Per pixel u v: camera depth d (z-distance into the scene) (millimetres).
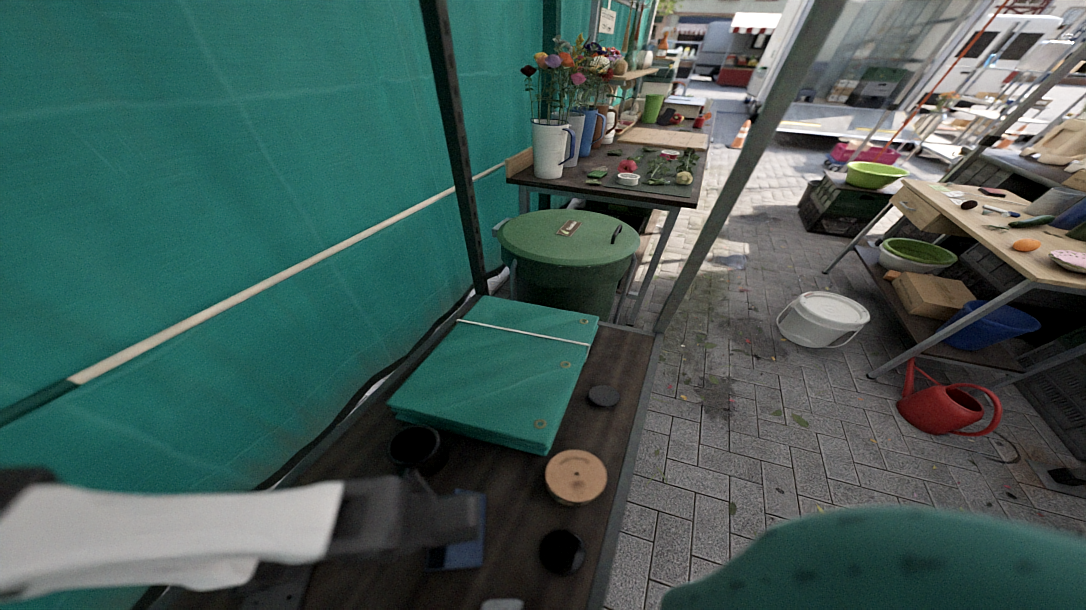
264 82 710
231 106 672
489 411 636
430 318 1649
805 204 3263
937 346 1477
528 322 841
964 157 2240
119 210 595
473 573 503
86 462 678
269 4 674
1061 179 1827
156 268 666
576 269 1009
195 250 718
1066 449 1393
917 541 192
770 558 274
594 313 1255
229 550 250
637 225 2010
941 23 5559
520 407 645
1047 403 1517
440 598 479
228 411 882
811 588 227
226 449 915
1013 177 2068
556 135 1234
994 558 160
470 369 714
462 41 1211
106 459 702
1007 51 8608
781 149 5525
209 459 885
